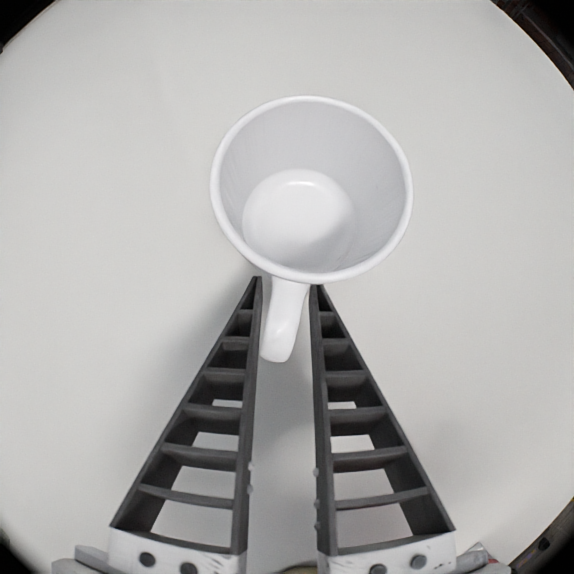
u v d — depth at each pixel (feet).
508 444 0.618
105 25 0.601
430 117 0.627
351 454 0.213
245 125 0.331
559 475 0.628
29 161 0.585
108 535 0.566
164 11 0.610
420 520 0.188
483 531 0.610
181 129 0.603
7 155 0.580
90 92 0.596
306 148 0.470
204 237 0.600
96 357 0.585
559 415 0.628
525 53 0.668
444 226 0.620
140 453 0.583
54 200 0.588
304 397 0.600
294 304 0.348
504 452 0.617
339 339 0.315
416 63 0.632
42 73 0.589
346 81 0.621
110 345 0.587
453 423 0.611
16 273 0.578
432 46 0.638
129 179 0.597
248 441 0.242
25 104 0.585
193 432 0.273
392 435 0.236
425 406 0.609
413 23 0.639
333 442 0.600
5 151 0.580
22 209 0.582
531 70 0.664
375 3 0.637
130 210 0.596
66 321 0.584
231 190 0.412
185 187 0.601
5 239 0.578
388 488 0.602
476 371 0.616
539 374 0.625
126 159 0.597
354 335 0.607
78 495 0.568
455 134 0.629
